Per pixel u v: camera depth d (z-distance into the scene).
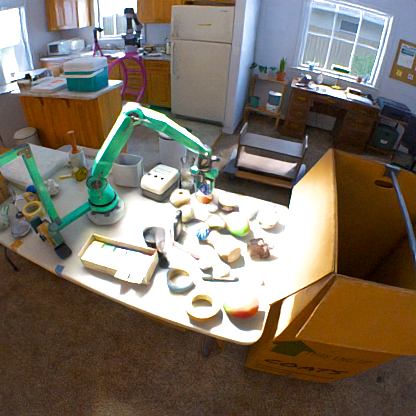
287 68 3.377
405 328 0.533
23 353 1.242
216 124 3.629
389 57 2.708
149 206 1.277
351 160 0.956
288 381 1.249
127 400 1.133
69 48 3.802
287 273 0.731
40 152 1.568
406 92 2.914
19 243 1.043
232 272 1.014
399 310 0.515
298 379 1.252
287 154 2.309
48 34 3.716
